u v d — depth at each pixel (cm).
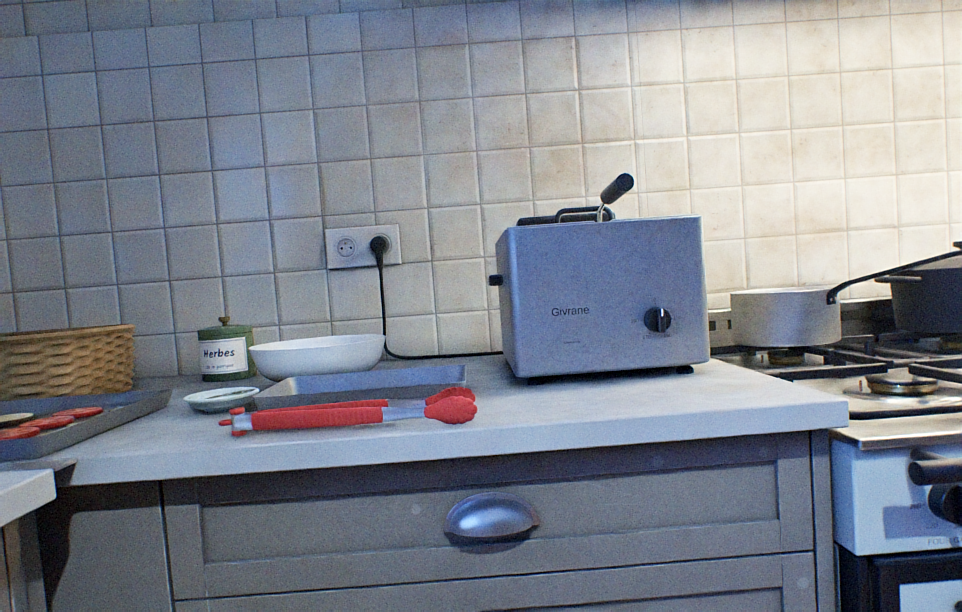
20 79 129.4
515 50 130.4
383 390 75.8
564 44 130.4
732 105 131.5
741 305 112.3
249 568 68.8
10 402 92.6
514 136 131.3
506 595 69.3
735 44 130.9
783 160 132.3
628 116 131.4
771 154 132.2
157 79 129.7
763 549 69.4
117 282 131.9
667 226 84.6
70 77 129.5
